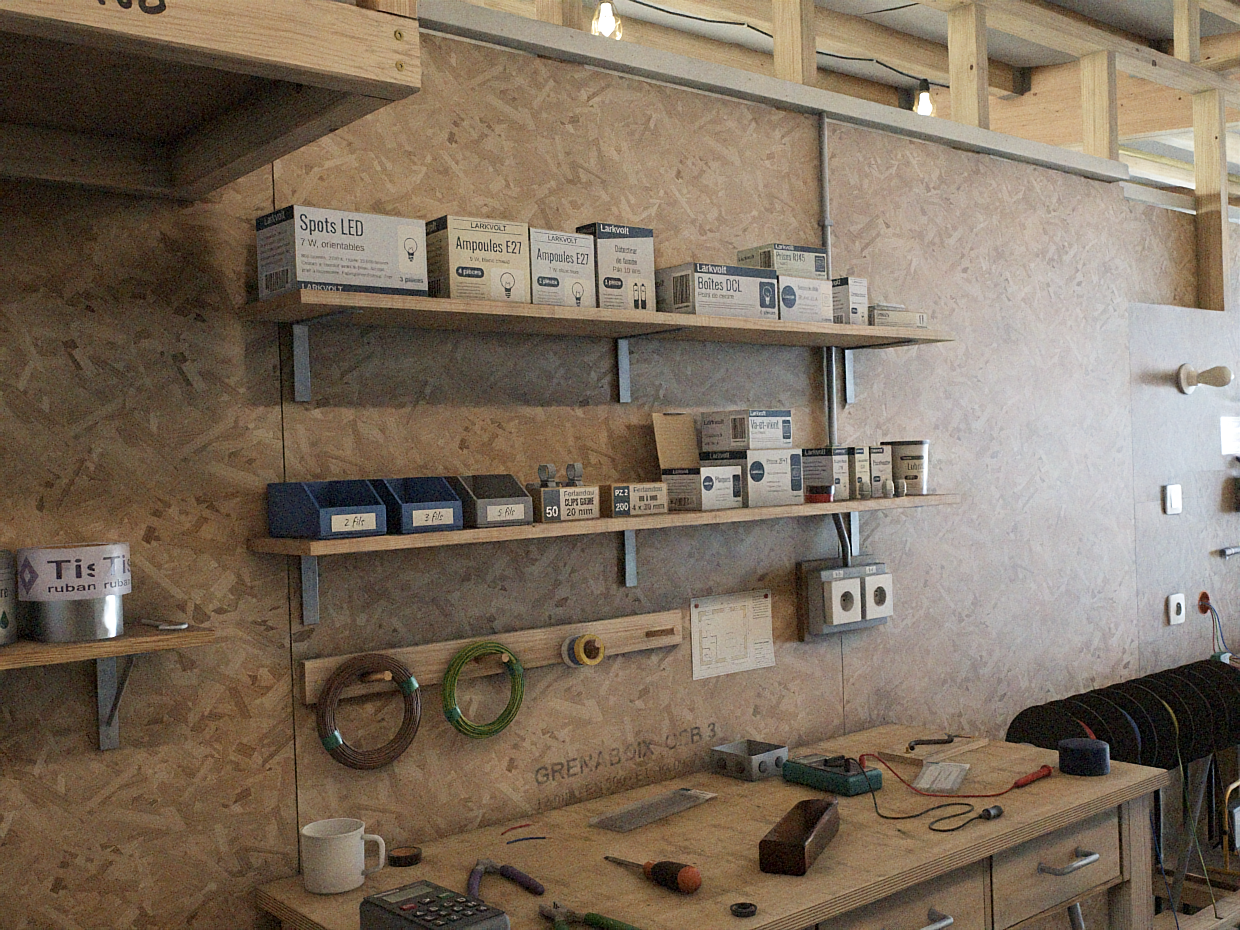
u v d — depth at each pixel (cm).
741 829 189.9
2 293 153.4
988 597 285.0
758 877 168.0
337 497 176.1
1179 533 342.8
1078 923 237.9
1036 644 297.2
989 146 282.7
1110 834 207.6
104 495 160.8
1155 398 335.4
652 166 221.6
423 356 191.2
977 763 224.6
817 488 225.4
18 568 146.1
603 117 214.6
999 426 288.8
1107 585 318.3
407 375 189.4
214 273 170.5
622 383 215.8
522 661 199.6
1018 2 298.4
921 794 205.7
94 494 160.0
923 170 271.8
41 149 152.2
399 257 170.9
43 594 143.7
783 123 243.6
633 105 219.0
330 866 166.8
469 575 196.0
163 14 106.5
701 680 227.4
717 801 205.8
